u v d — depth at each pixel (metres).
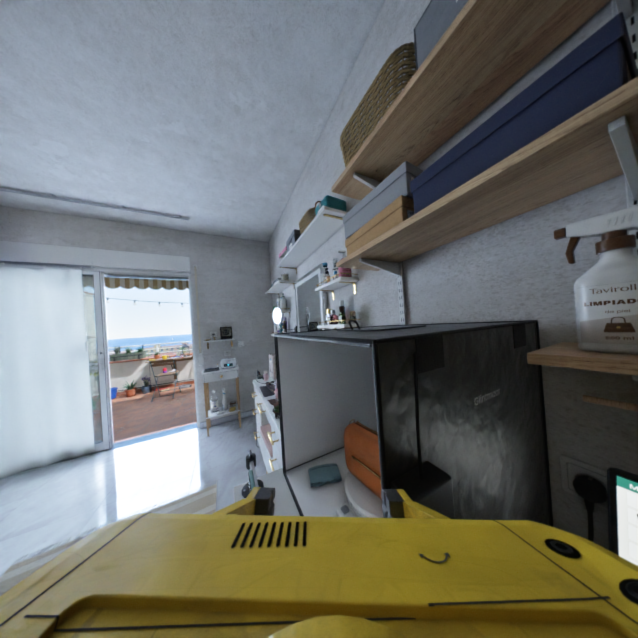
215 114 1.189
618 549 0.325
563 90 0.276
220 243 2.698
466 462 0.293
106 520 1.327
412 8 0.699
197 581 0.057
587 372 0.402
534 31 0.381
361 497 0.501
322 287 1.193
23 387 1.900
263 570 0.060
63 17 0.797
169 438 2.323
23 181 1.589
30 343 1.906
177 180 1.681
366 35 0.902
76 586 0.055
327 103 1.169
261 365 2.889
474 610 0.050
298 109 1.191
